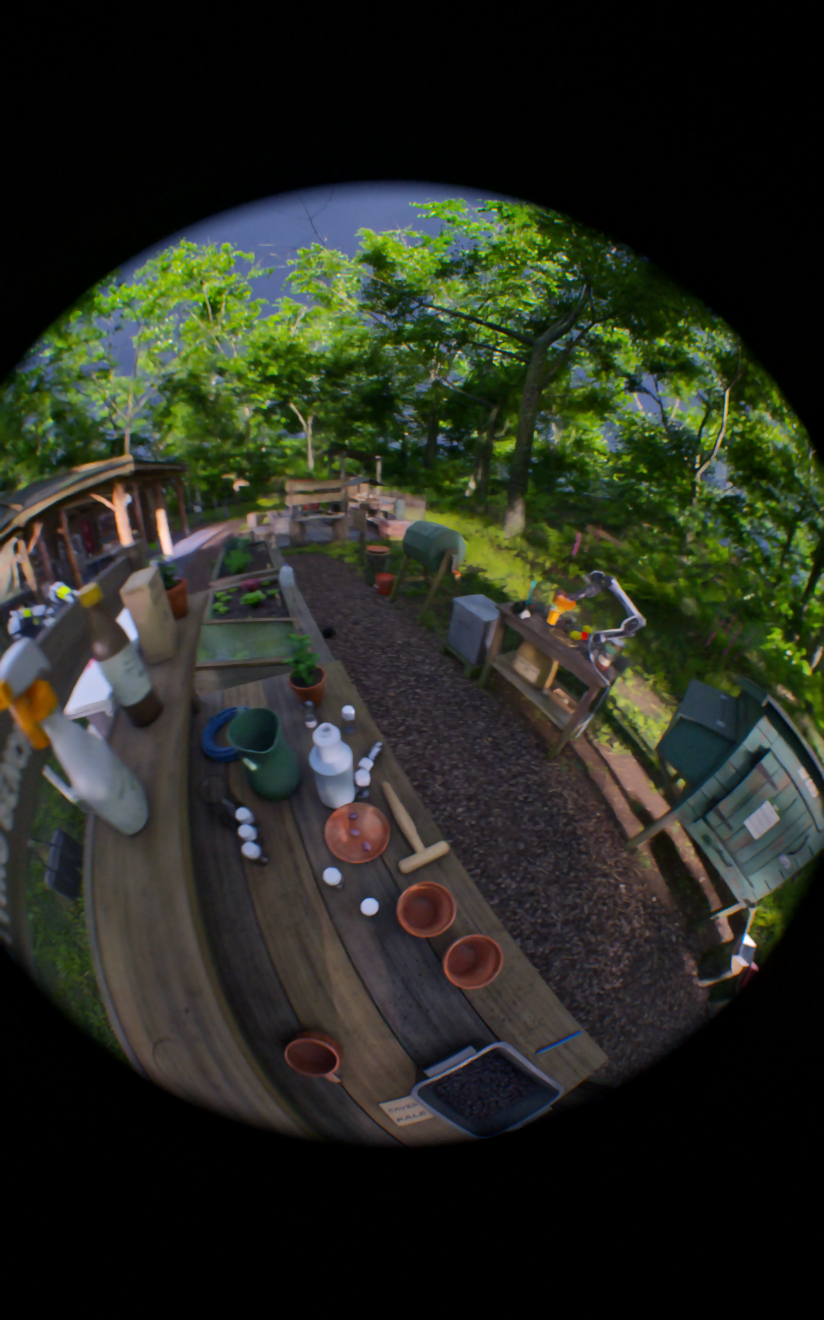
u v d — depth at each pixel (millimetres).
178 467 5147
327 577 4085
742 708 671
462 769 1654
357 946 362
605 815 1318
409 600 3539
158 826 209
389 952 356
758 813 350
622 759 1653
